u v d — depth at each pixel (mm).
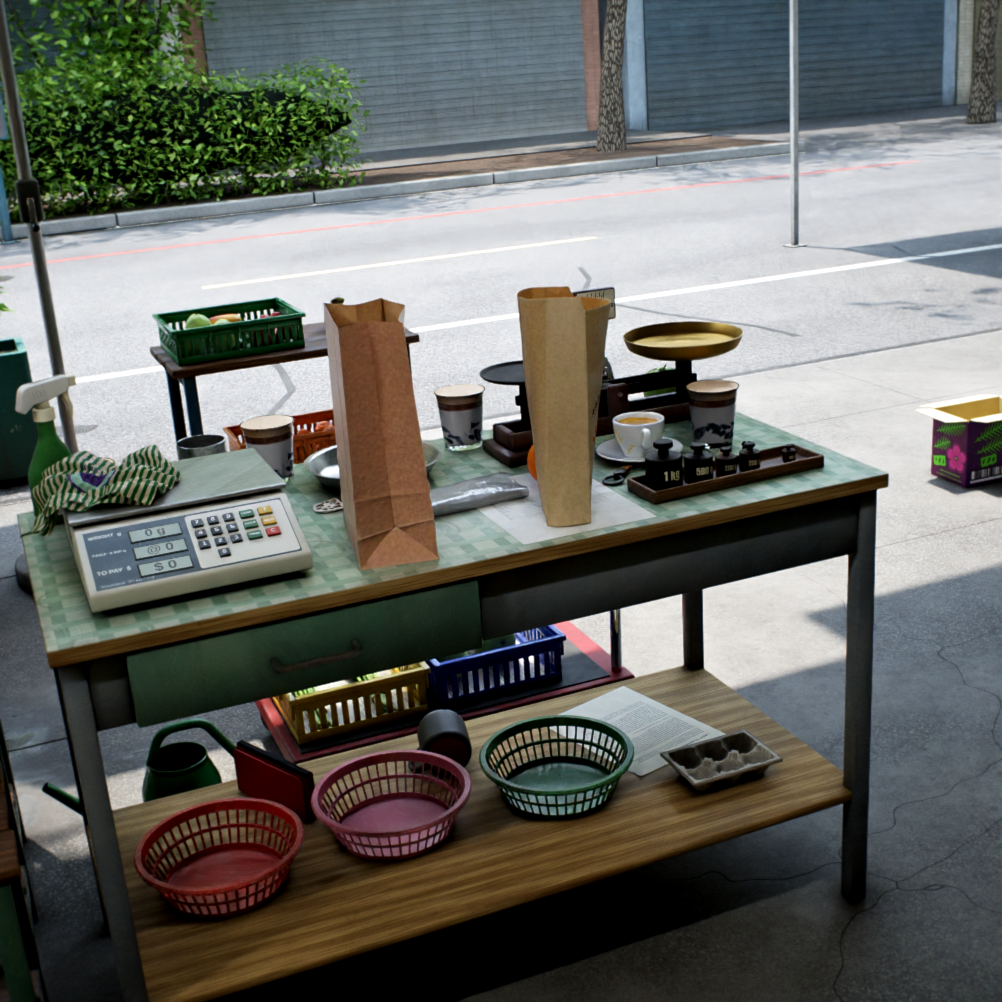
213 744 3009
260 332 3965
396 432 1795
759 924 2274
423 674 2682
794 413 5246
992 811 2545
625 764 2236
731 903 2335
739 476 2042
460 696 2740
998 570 3643
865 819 2267
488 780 2363
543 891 2050
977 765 2706
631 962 2203
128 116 13506
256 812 2201
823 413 5220
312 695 2600
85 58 14169
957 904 2285
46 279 3820
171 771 2481
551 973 2191
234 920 2022
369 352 1769
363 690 2650
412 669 2679
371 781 2315
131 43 13975
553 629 2816
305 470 2277
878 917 2268
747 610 3508
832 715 2945
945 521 4023
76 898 2475
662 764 2373
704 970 2171
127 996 1819
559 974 2187
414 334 4101
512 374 2248
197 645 1707
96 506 1845
